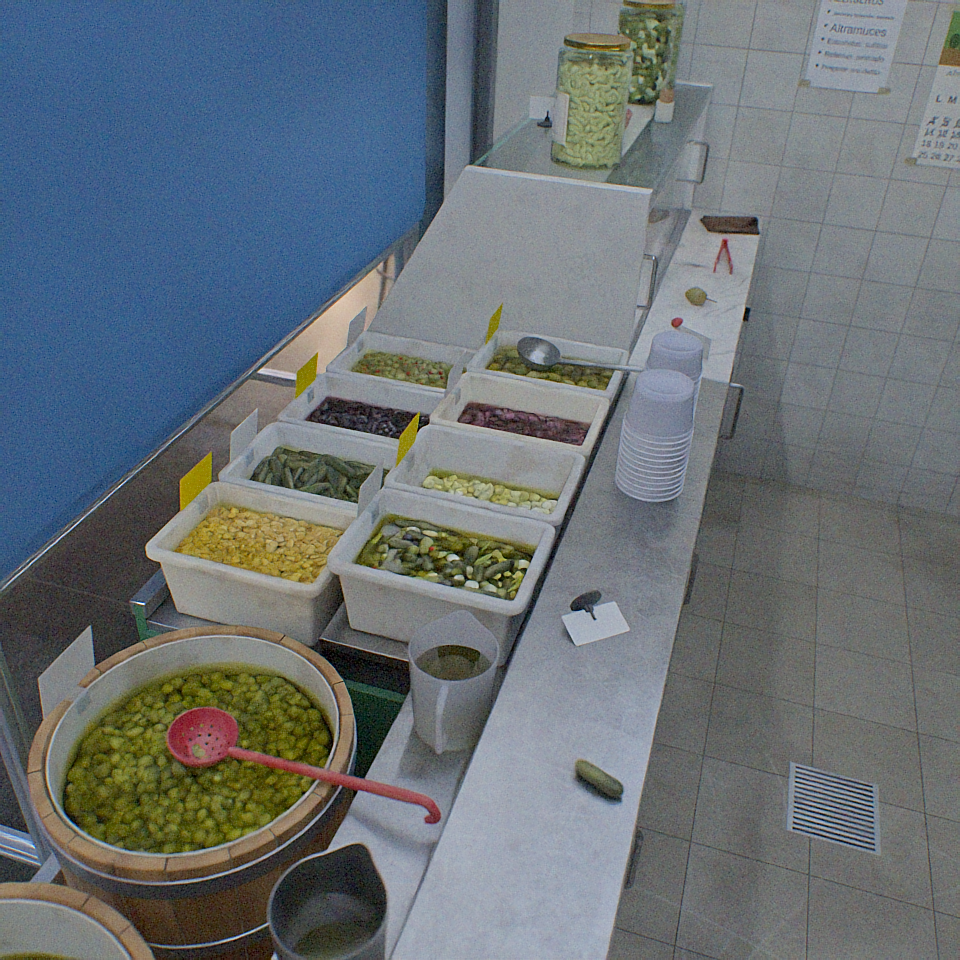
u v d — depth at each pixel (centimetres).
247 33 176.8
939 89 253.4
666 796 217.4
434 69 290.6
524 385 181.0
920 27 247.7
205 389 187.6
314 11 199.2
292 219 208.2
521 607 128.7
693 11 261.6
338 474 168.8
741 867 202.9
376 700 143.7
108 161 147.0
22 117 128.6
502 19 277.7
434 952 91.9
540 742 113.9
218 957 121.1
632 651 127.5
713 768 224.6
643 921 191.7
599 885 98.5
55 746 123.7
